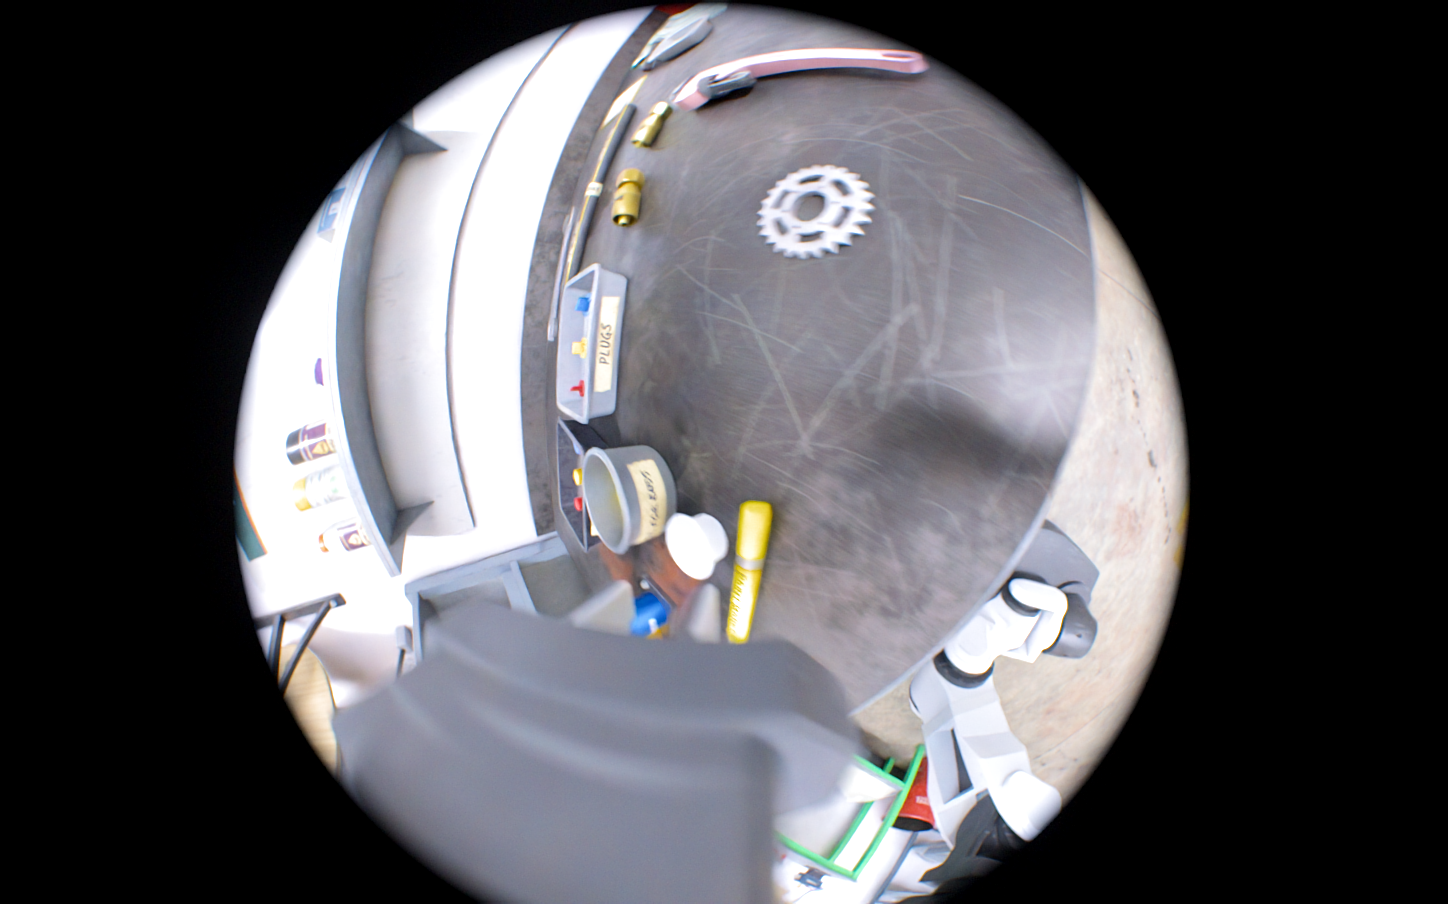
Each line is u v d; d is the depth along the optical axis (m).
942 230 0.062
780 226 0.118
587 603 0.093
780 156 0.095
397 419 0.294
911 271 0.082
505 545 0.609
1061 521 0.397
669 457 0.239
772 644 0.050
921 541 0.110
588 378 0.246
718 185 0.133
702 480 0.215
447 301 0.280
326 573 0.184
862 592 0.138
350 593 0.248
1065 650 0.204
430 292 0.243
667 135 0.140
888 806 0.627
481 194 0.201
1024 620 0.318
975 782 0.096
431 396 0.337
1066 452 0.050
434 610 0.450
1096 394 0.231
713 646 0.051
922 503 0.108
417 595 0.378
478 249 0.273
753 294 0.146
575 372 0.328
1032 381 0.058
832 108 0.052
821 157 0.080
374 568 0.313
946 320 0.080
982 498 0.085
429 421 0.352
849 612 0.146
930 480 0.103
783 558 0.175
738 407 0.175
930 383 0.094
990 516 0.083
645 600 0.297
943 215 0.057
